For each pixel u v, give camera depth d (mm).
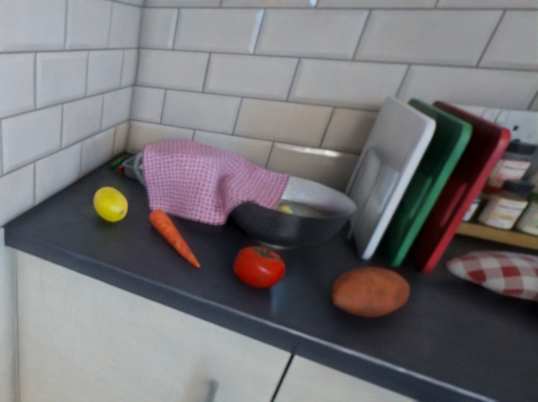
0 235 675
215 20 905
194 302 529
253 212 613
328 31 805
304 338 465
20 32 581
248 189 699
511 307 529
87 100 841
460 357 439
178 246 615
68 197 820
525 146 668
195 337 574
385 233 656
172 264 595
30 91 645
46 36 642
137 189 878
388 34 760
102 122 947
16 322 801
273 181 725
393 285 472
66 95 752
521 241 668
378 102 806
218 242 665
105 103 929
